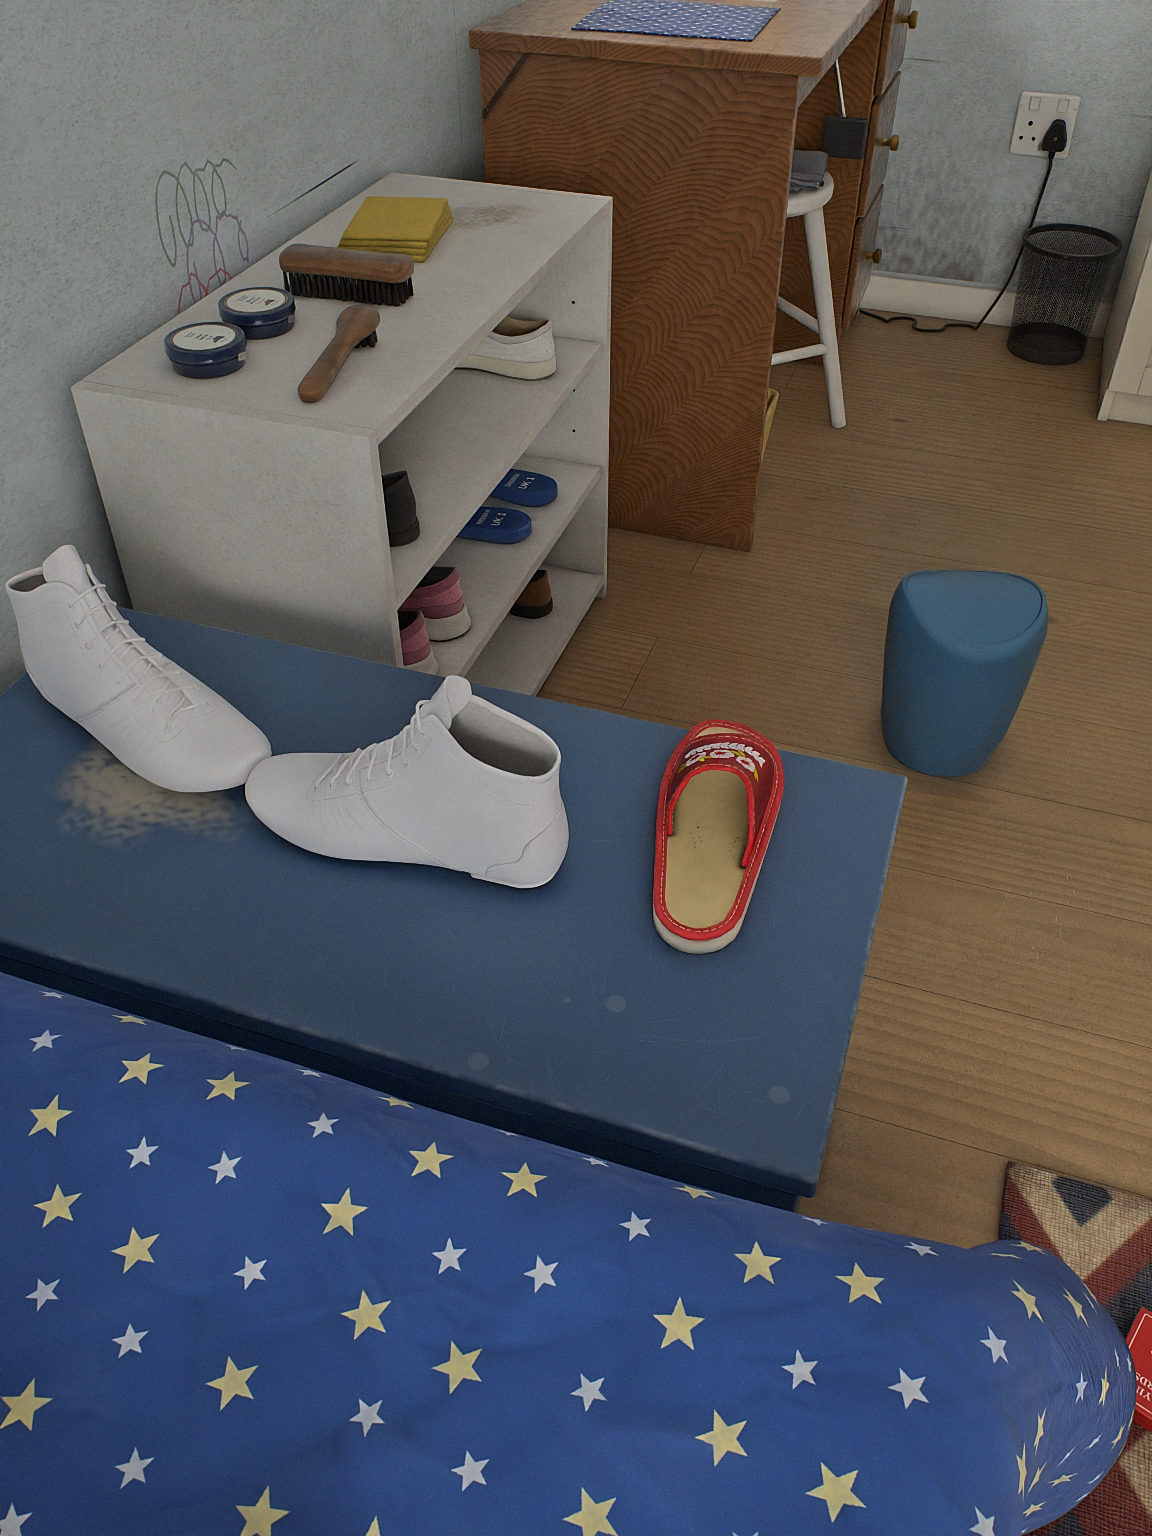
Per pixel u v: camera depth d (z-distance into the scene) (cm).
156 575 134.2
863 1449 56.9
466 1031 84.1
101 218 123.2
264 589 130.3
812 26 177.5
